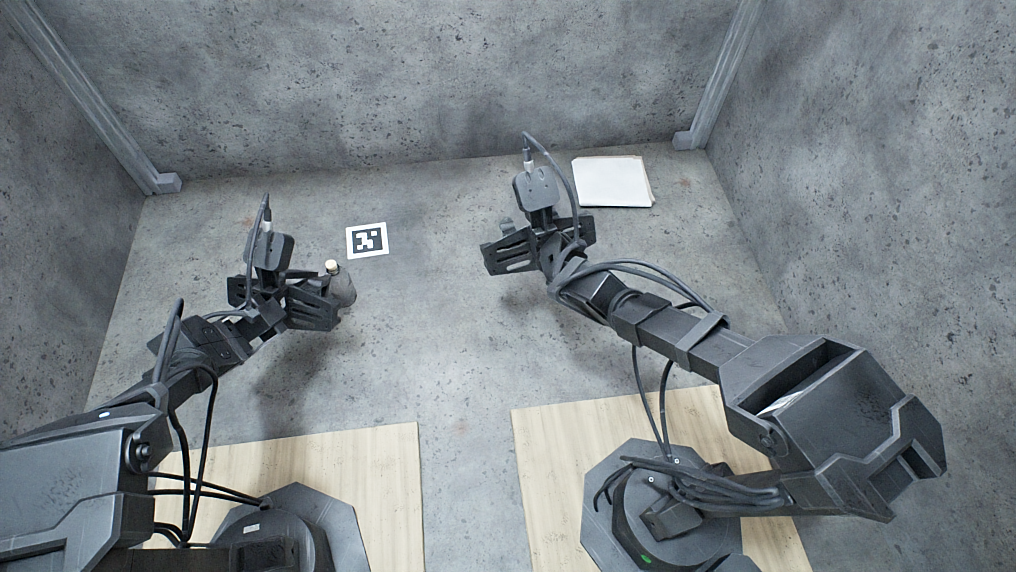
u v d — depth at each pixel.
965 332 0.597
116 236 0.945
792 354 0.405
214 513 0.740
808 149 0.818
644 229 1.025
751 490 0.398
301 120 0.988
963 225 0.586
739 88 0.987
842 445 0.353
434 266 0.973
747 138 0.977
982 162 0.559
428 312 0.922
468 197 1.060
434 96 0.983
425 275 0.962
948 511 0.643
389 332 0.901
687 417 0.821
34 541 0.314
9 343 0.704
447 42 0.900
